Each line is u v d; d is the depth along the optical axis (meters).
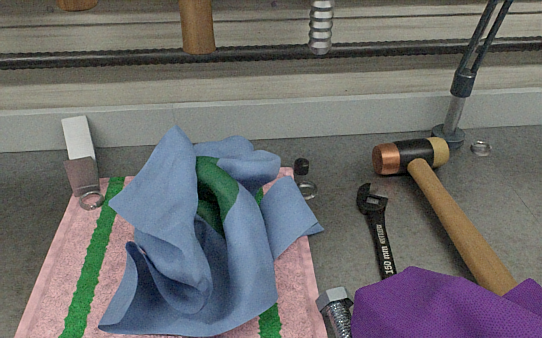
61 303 0.413
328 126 0.621
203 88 0.601
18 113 0.562
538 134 0.640
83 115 0.570
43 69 0.561
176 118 0.587
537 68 0.638
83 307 0.410
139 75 0.580
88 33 0.540
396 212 0.516
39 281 0.431
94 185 0.520
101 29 0.539
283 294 0.424
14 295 0.424
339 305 0.393
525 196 0.539
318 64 0.597
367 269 0.452
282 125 0.612
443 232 0.493
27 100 0.584
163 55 0.544
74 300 0.416
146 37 0.551
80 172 0.505
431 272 0.350
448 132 0.611
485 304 0.304
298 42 0.576
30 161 0.578
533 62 0.631
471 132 0.642
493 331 0.298
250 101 0.592
